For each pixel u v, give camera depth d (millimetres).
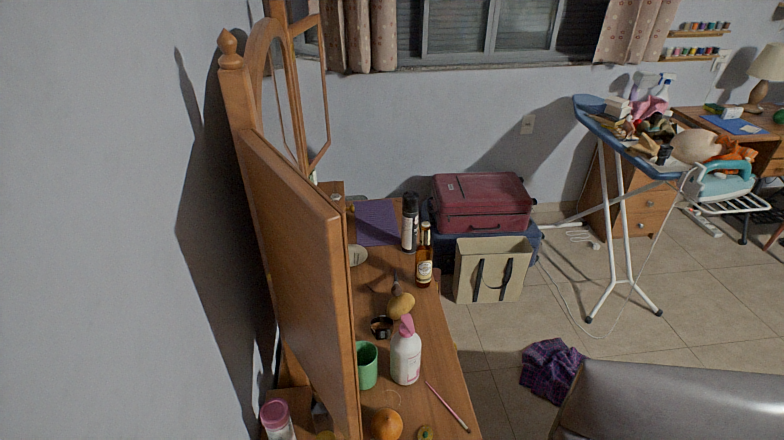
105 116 365
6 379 243
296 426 797
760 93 2332
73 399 299
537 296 2242
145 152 434
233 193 761
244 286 791
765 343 1996
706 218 2842
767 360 1918
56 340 286
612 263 2099
